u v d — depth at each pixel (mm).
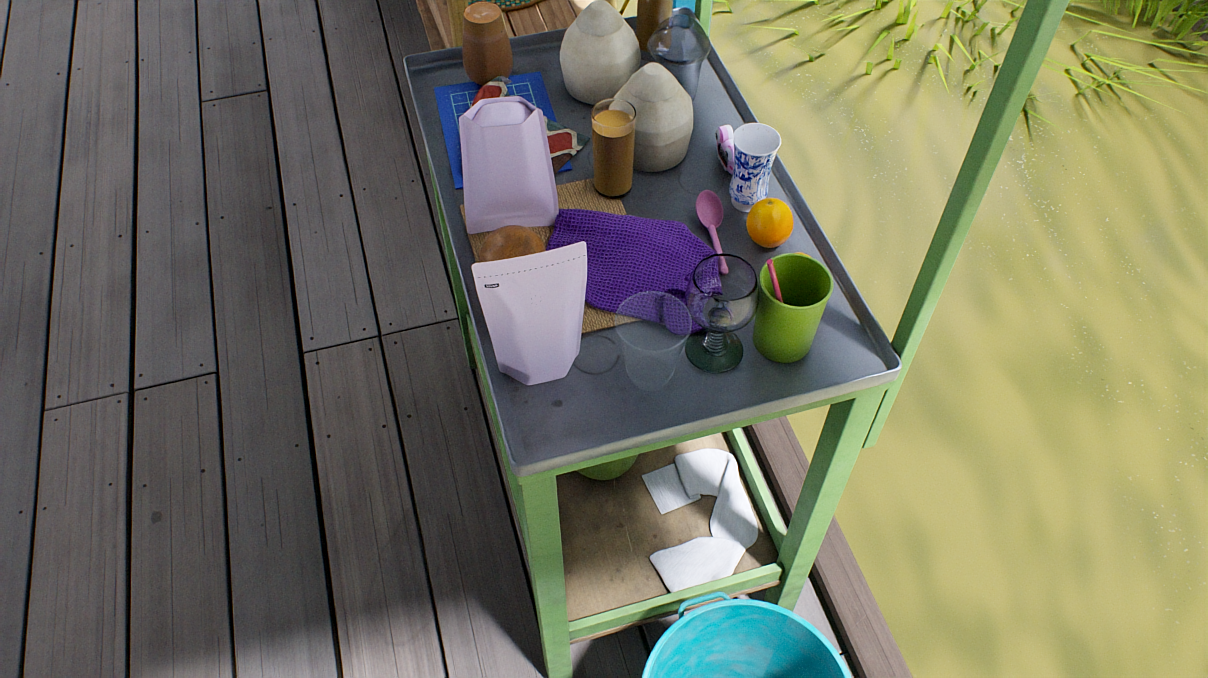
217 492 1989
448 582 1871
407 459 2043
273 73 2840
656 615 1666
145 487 1996
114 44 2925
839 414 1279
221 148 2637
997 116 889
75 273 2357
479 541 1925
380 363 2195
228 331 2246
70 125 2694
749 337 1237
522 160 1220
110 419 2096
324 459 2040
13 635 1801
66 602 1842
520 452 1130
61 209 2491
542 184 1278
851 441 1313
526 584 1869
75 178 2563
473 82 1548
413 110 2740
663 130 1356
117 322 2264
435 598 1852
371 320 2269
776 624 1461
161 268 2367
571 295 1105
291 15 3018
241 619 1822
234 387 2149
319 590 1858
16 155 2617
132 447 2079
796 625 1432
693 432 1146
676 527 1769
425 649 1791
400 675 1762
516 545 1920
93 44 2924
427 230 2451
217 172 2578
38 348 2214
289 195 2526
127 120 2708
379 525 1946
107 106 2745
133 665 1769
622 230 1316
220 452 2051
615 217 1331
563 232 1336
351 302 2303
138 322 2262
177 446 2057
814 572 1868
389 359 2202
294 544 1917
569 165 1429
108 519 1949
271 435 2072
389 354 2210
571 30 1464
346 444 2063
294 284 2354
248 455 2042
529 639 1803
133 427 2114
